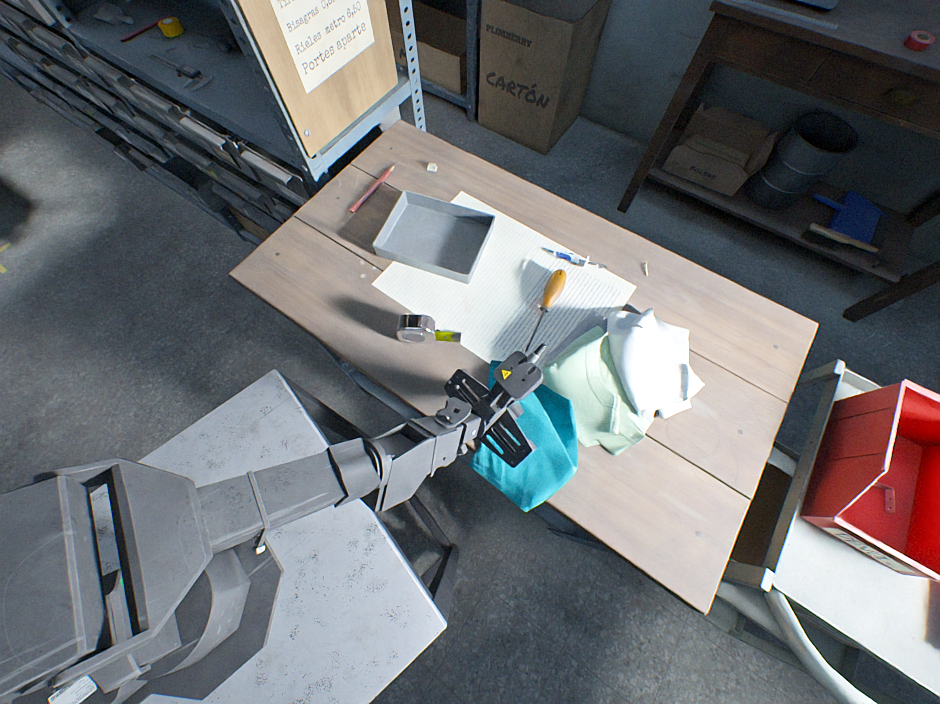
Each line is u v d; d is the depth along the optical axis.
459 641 1.240
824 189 1.741
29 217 1.990
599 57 1.927
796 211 1.693
